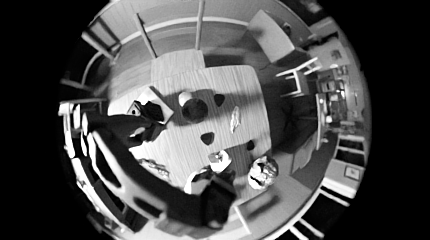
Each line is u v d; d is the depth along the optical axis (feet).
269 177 0.813
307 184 1.913
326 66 3.428
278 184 3.060
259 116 1.153
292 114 4.553
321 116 1.875
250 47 3.748
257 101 1.137
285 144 3.979
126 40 2.135
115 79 2.444
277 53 2.329
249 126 1.127
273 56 2.591
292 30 2.795
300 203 1.417
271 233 0.927
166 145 0.940
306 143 3.033
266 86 3.995
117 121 0.252
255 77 1.119
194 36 3.141
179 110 0.953
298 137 4.017
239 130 1.101
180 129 0.965
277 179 3.407
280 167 3.661
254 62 3.813
